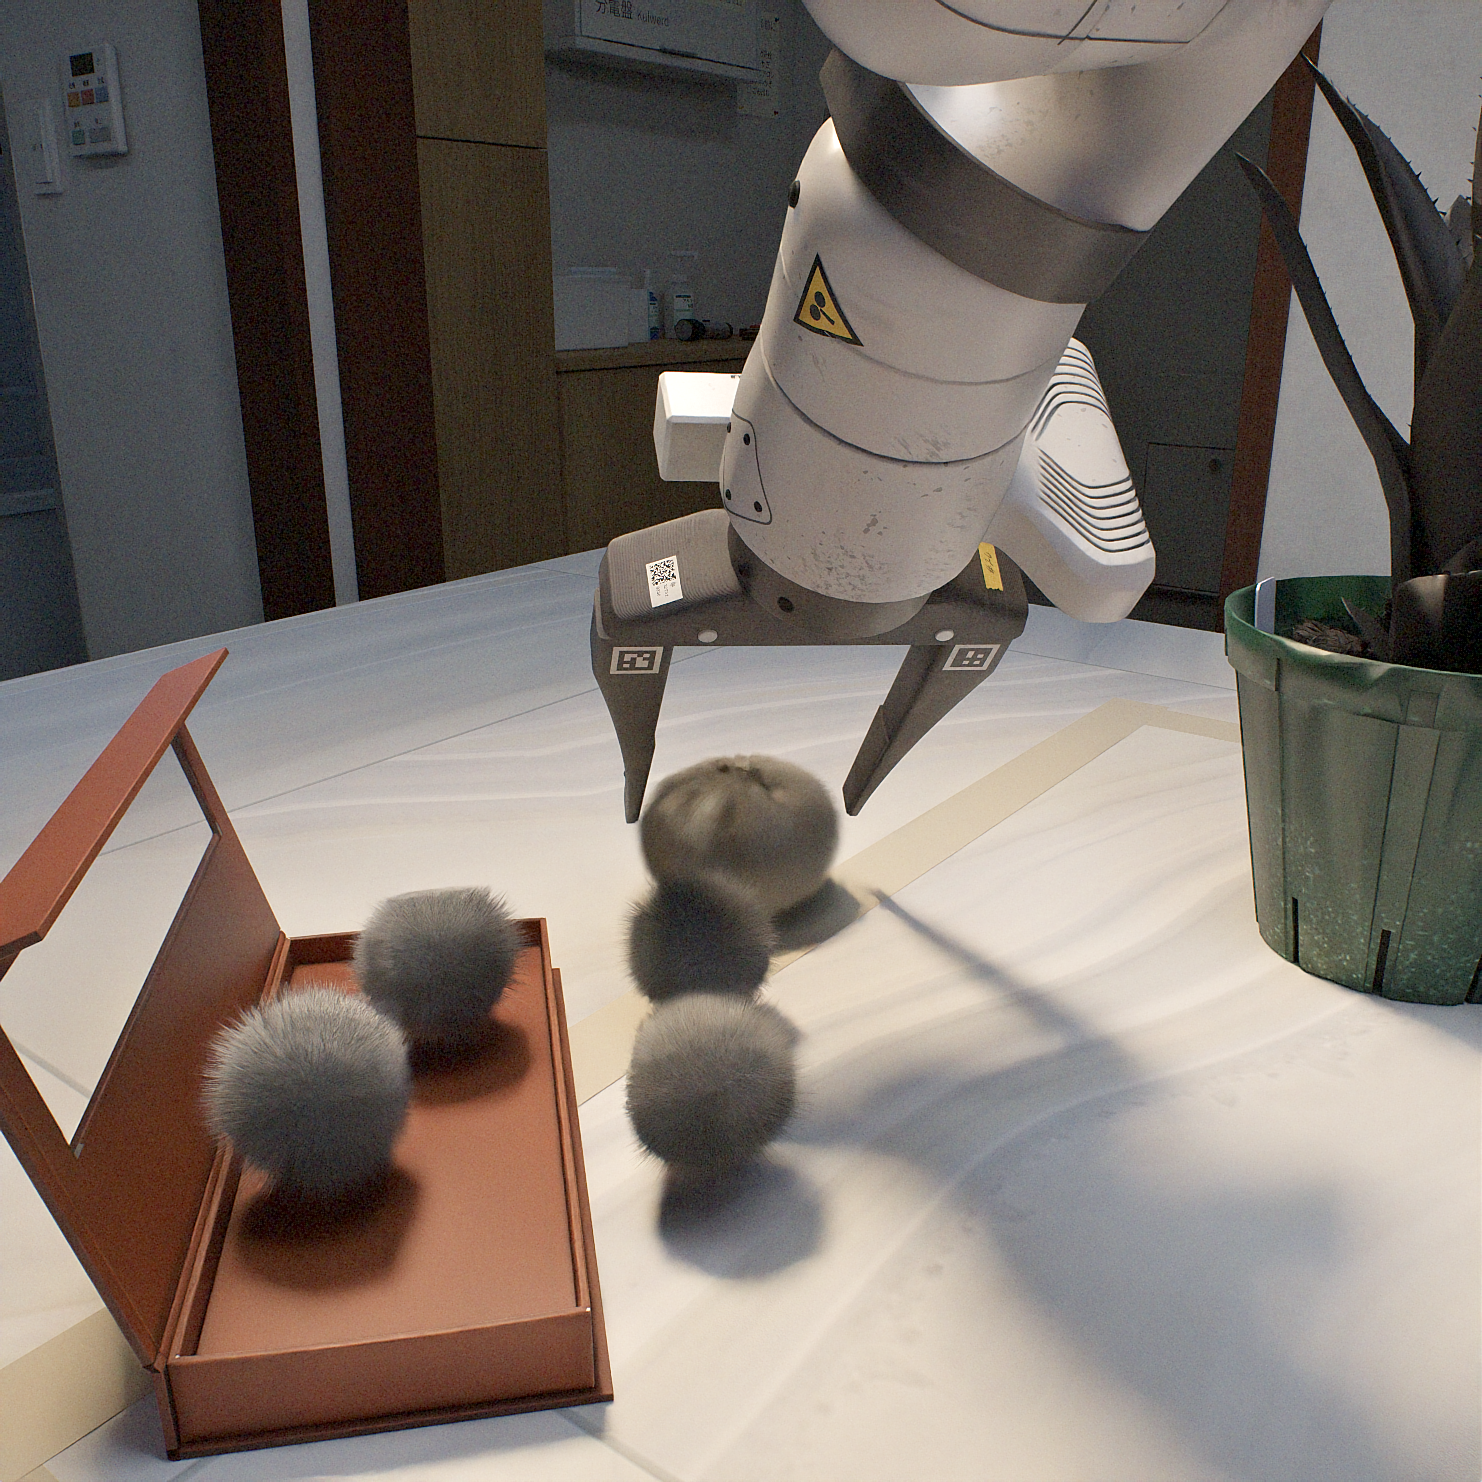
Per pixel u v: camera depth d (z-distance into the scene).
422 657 0.886
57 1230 0.351
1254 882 0.519
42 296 1.925
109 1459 0.283
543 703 0.791
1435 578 0.447
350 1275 0.316
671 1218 0.358
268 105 1.425
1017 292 0.270
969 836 0.604
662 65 2.529
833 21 0.224
